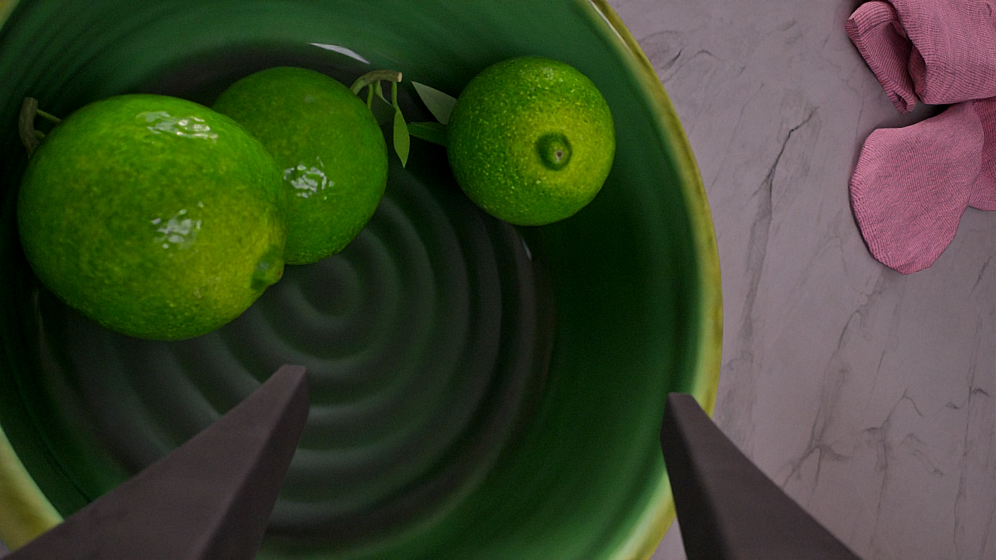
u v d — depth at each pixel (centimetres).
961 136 49.7
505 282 30.1
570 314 29.9
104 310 16.4
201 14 24.3
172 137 16.2
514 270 30.5
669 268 27.2
